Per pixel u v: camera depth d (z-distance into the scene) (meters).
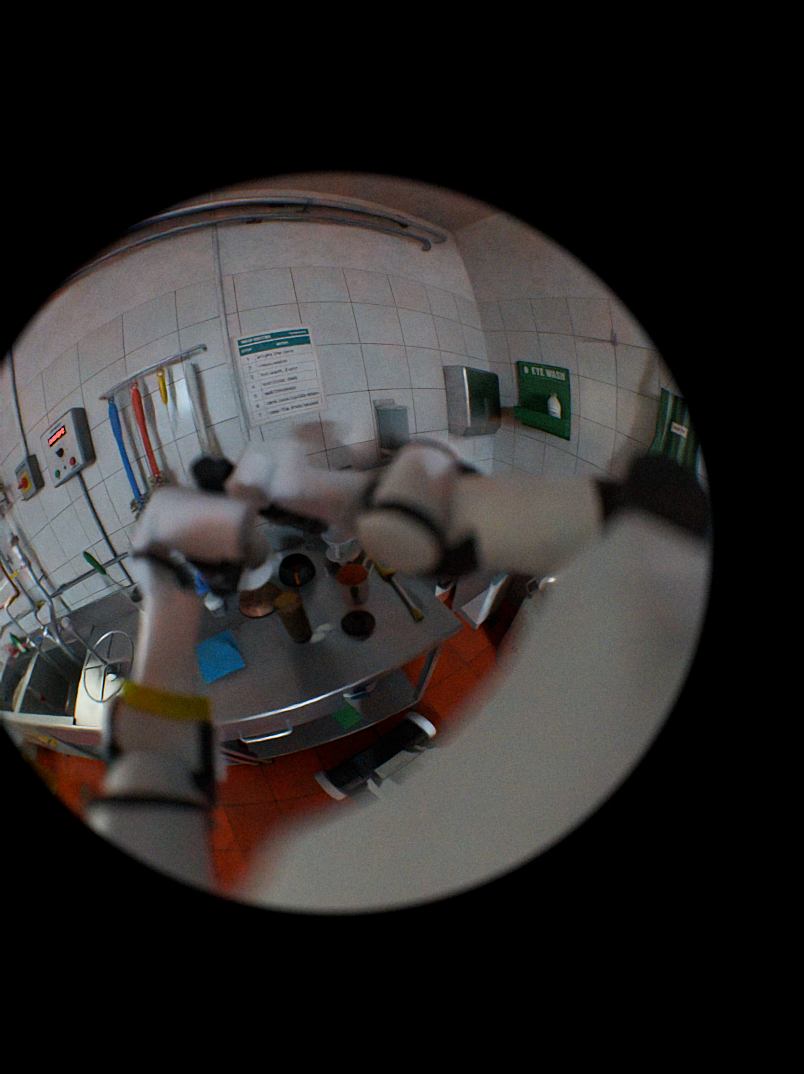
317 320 0.578
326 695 0.477
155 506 0.214
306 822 0.552
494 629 1.369
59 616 0.615
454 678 1.179
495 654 1.217
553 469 0.817
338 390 0.752
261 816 0.568
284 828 0.509
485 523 0.177
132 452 0.575
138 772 0.070
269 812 0.598
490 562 0.194
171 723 0.148
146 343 0.394
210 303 0.407
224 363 0.565
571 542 0.123
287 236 0.287
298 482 0.302
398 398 0.839
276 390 0.678
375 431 0.881
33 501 0.381
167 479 0.612
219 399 0.626
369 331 0.651
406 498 0.197
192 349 0.454
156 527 0.217
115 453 0.541
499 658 1.145
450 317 0.671
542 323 0.404
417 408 0.887
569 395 0.524
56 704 0.434
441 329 0.704
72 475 0.447
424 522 0.188
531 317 0.430
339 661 0.547
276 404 0.703
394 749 0.781
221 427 0.677
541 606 0.082
